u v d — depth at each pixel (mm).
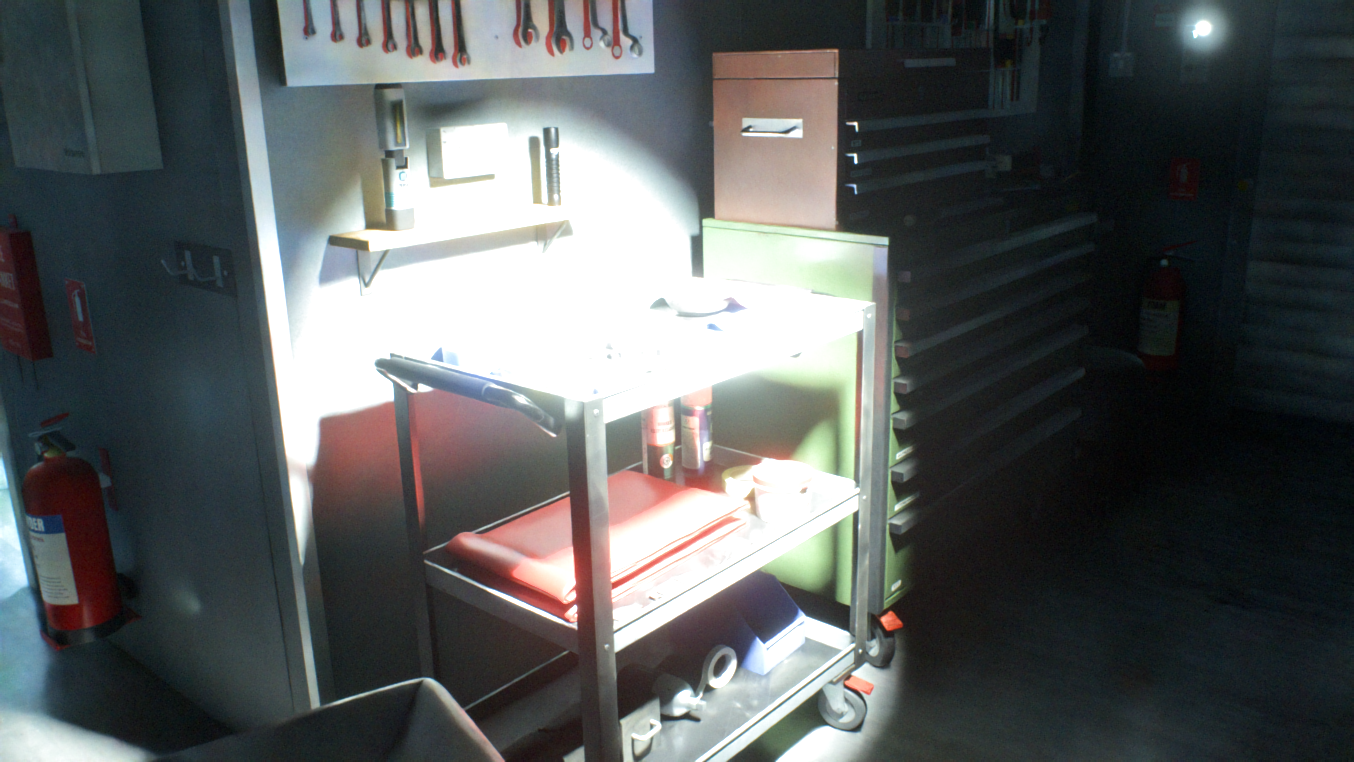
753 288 2111
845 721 2159
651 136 2304
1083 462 3301
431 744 954
